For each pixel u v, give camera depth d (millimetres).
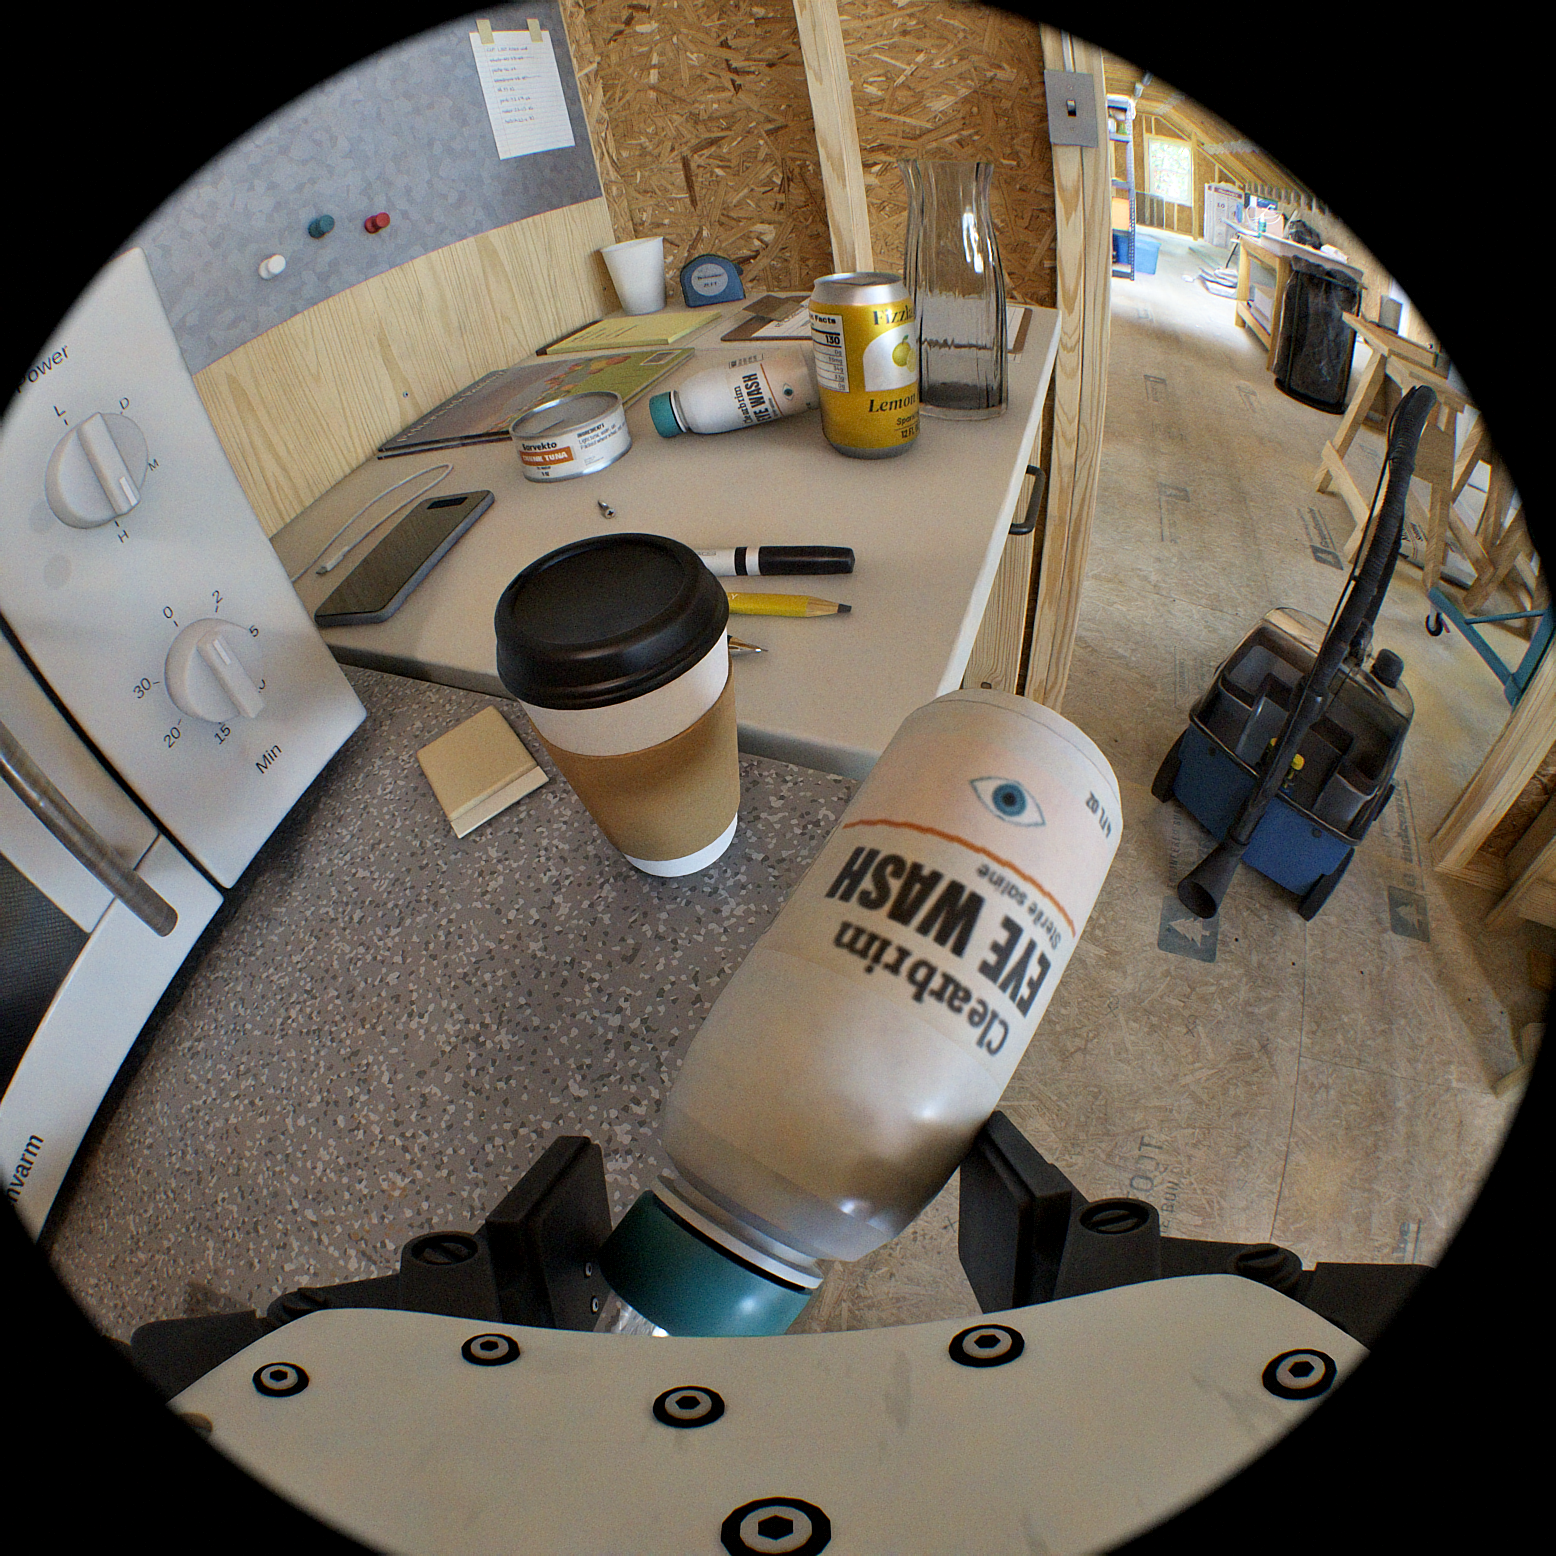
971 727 126
